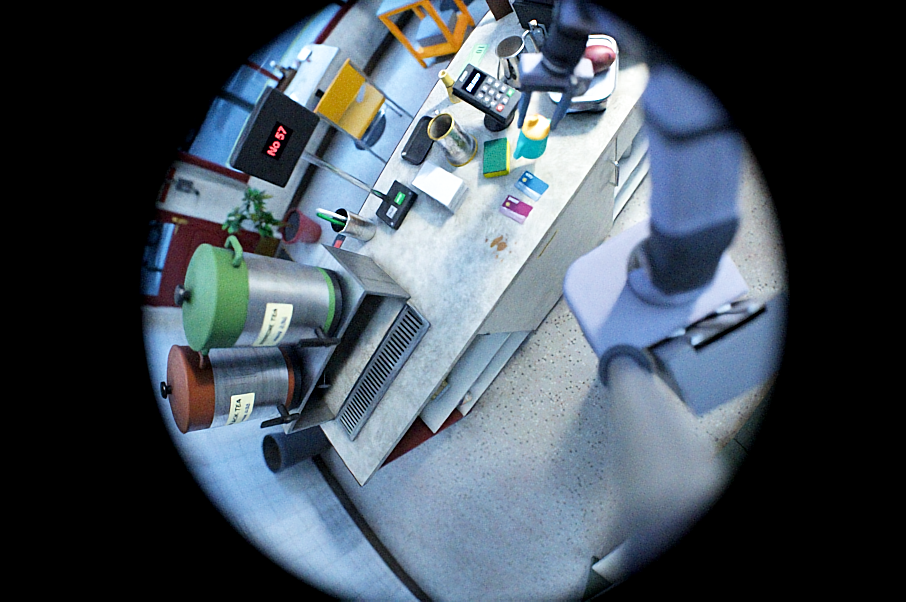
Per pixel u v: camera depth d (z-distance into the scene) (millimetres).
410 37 2359
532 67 445
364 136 2444
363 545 1955
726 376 314
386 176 1004
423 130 943
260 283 566
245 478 1843
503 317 941
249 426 2225
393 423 905
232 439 2027
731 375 311
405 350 889
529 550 1556
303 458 2101
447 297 849
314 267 747
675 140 187
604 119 679
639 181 1355
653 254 352
